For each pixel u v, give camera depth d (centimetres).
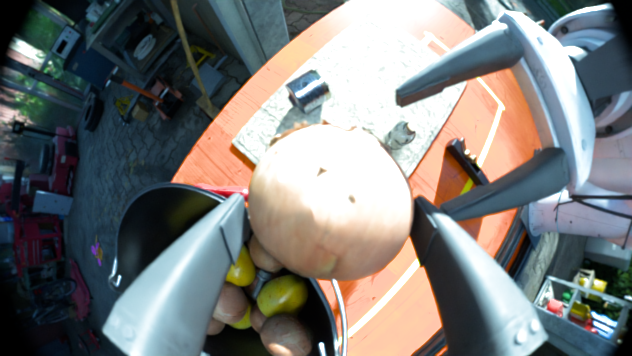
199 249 5.8
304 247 7.0
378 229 6.8
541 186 5.5
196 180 41.4
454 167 41.1
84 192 121.3
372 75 42.0
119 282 17.0
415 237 8.7
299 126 9.2
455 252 5.6
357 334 39.2
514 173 7.1
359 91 41.8
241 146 41.3
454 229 6.5
